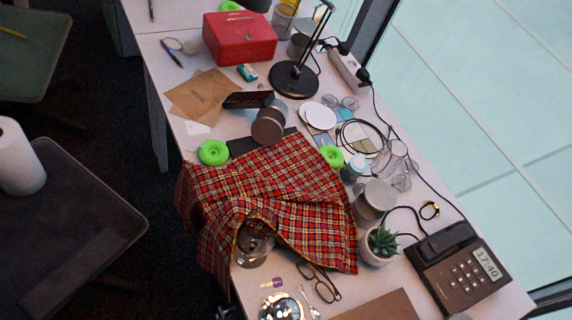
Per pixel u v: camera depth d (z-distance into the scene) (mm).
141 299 1411
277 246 872
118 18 1840
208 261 952
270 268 848
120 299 1393
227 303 1080
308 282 852
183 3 1300
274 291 821
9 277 948
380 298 850
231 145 990
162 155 1605
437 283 905
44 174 1093
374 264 873
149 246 1528
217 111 1049
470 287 906
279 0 1458
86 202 1102
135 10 1218
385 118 1228
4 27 1390
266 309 793
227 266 819
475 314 912
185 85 1087
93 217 1082
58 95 1823
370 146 1136
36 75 1312
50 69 1355
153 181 1694
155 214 1610
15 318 905
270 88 1172
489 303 939
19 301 749
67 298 779
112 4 1771
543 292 1337
